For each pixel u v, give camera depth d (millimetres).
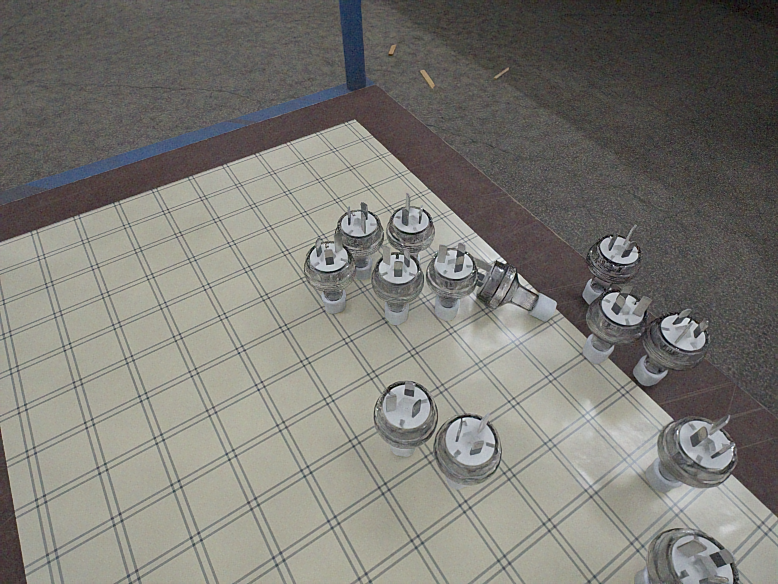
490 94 1128
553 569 317
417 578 313
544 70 1200
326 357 413
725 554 253
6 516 333
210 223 511
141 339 421
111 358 409
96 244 490
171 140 621
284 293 454
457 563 318
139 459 357
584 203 899
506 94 1129
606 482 352
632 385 400
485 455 296
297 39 1284
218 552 321
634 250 406
